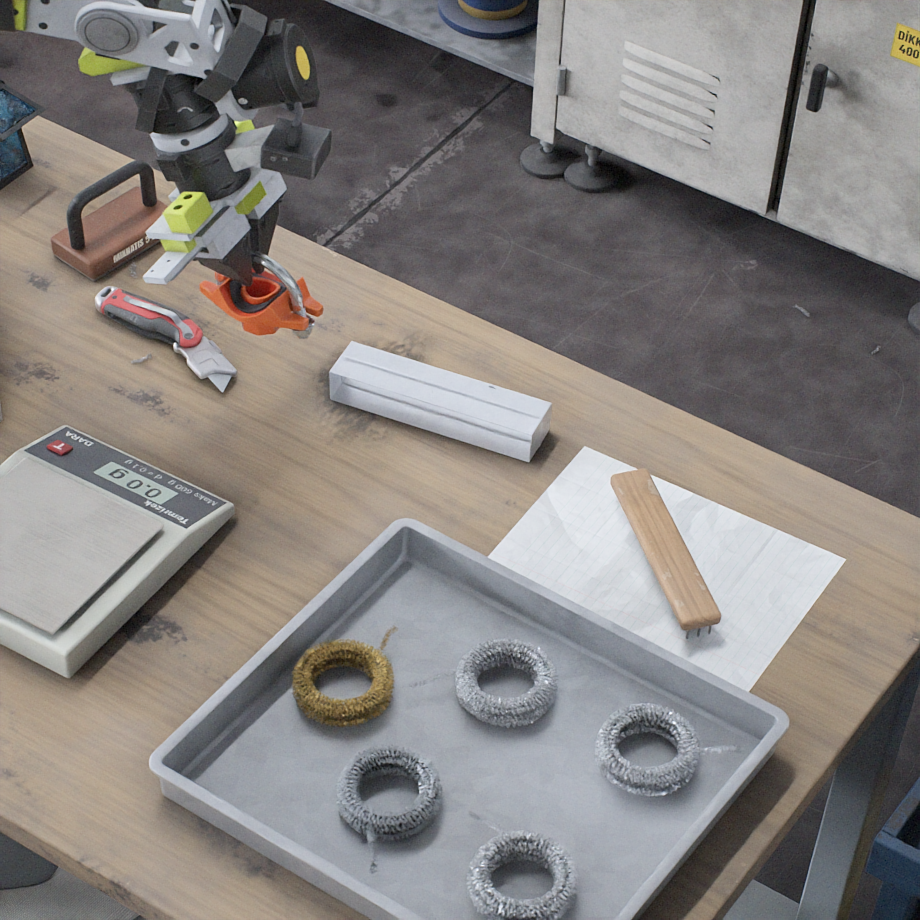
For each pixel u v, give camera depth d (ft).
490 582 6.128
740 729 5.904
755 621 6.162
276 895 5.578
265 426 6.609
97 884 5.668
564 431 6.615
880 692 6.015
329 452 6.545
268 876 5.613
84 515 6.165
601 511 6.413
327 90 12.087
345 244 11.301
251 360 6.784
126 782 5.788
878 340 10.914
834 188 10.578
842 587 6.247
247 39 5.675
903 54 9.856
